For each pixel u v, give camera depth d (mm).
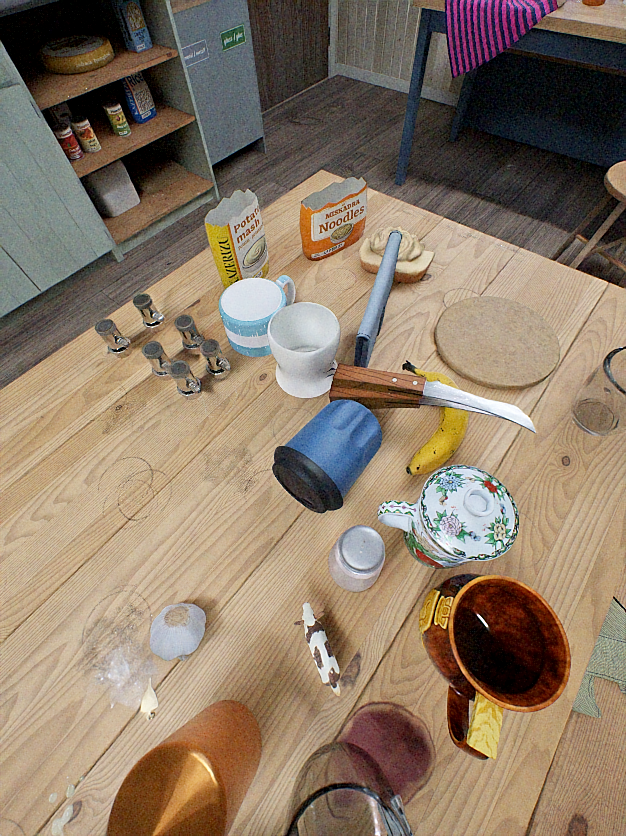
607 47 1258
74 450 470
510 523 291
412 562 390
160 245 1877
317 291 605
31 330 1600
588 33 1240
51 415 498
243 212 506
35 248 1491
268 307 494
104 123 1713
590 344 531
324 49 2720
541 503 417
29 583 391
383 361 527
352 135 2409
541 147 2149
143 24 1485
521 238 1816
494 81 2078
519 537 399
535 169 2132
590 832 490
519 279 605
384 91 2742
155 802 200
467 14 1391
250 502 428
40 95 1328
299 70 2651
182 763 213
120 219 1836
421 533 324
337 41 2772
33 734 327
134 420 490
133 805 202
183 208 1972
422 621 311
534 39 1355
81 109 1797
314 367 422
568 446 452
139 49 1515
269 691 338
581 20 1233
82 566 399
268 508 424
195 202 2009
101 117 1747
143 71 1738
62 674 349
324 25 2610
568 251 1755
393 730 320
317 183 772
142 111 1669
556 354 509
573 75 1865
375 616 365
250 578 387
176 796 202
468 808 295
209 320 579
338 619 365
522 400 487
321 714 328
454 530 285
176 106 1759
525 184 2056
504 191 2028
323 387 471
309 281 618
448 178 2112
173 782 206
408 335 551
